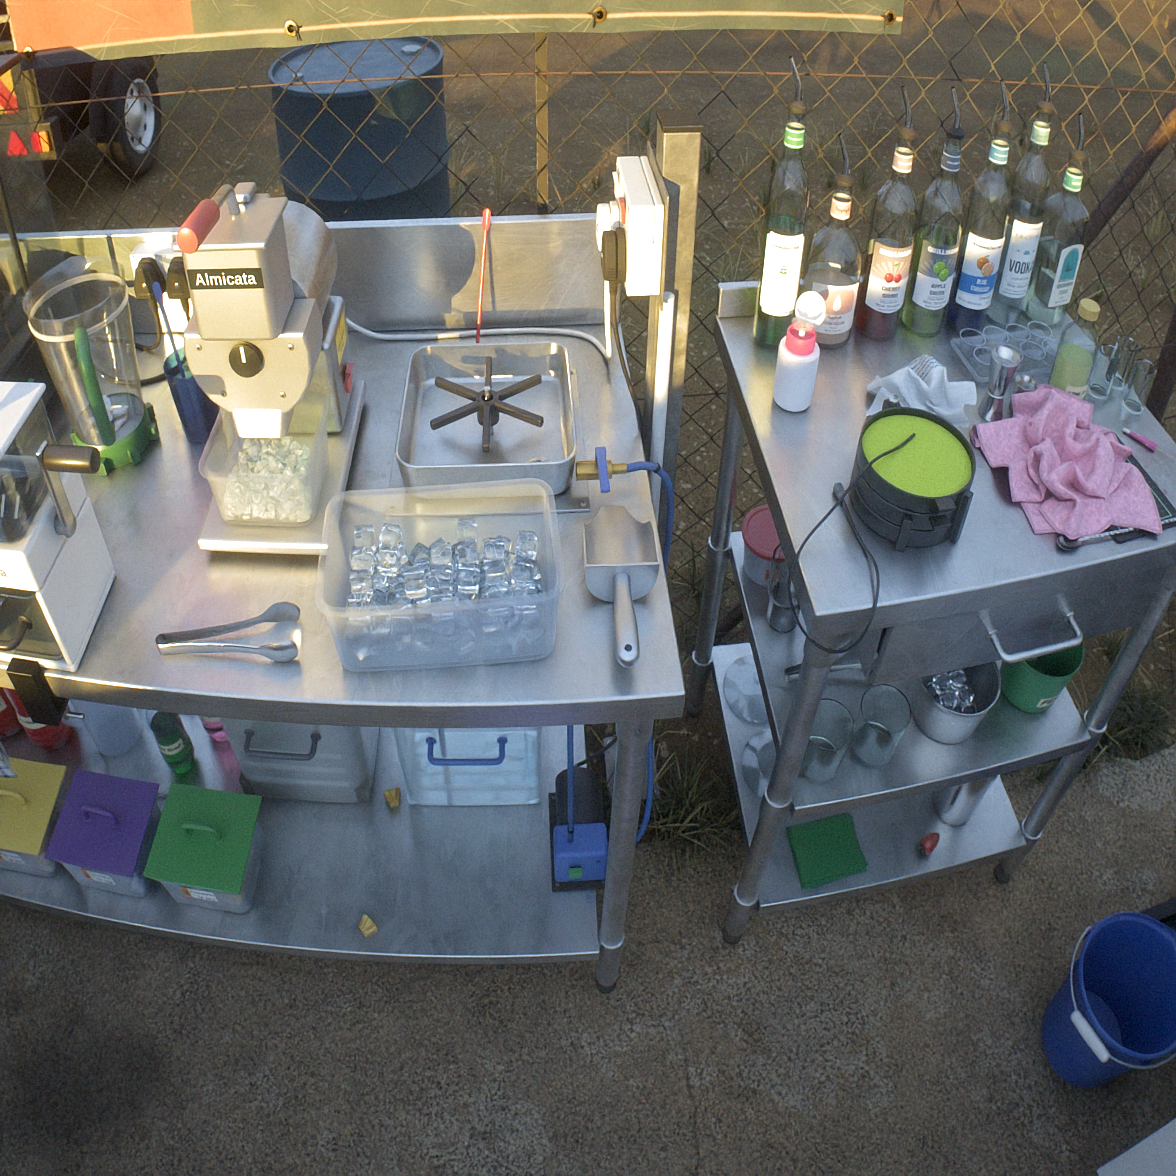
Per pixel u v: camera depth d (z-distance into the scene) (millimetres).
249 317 880
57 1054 1030
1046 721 1097
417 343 1330
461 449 1108
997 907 1229
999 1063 996
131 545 961
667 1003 1181
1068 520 883
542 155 1340
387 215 2500
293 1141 980
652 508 1021
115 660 816
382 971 1237
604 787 1522
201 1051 1084
